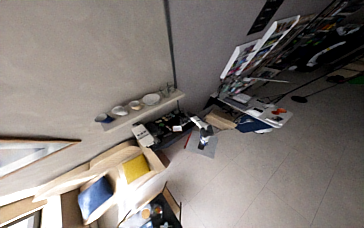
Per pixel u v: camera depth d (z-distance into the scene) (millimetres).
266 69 1983
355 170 1255
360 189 1133
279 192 1166
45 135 452
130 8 271
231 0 422
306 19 1129
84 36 266
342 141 1508
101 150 940
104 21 264
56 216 794
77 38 262
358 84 2381
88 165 900
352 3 1931
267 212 1064
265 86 2598
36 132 415
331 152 1416
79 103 417
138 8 280
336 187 1159
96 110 501
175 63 543
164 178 1348
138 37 340
